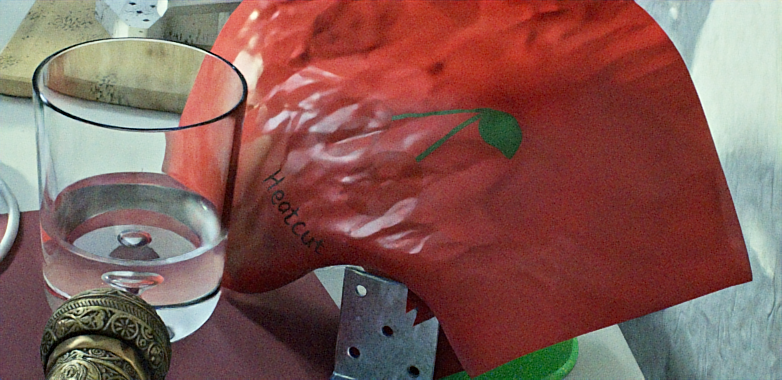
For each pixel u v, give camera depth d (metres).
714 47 0.970
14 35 0.971
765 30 0.905
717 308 0.965
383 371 0.732
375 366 0.732
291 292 0.795
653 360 1.059
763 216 0.907
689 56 1.006
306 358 0.753
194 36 0.982
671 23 1.033
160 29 0.976
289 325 0.773
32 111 0.923
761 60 0.910
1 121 0.911
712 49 0.973
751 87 0.922
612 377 0.767
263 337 0.763
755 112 0.917
